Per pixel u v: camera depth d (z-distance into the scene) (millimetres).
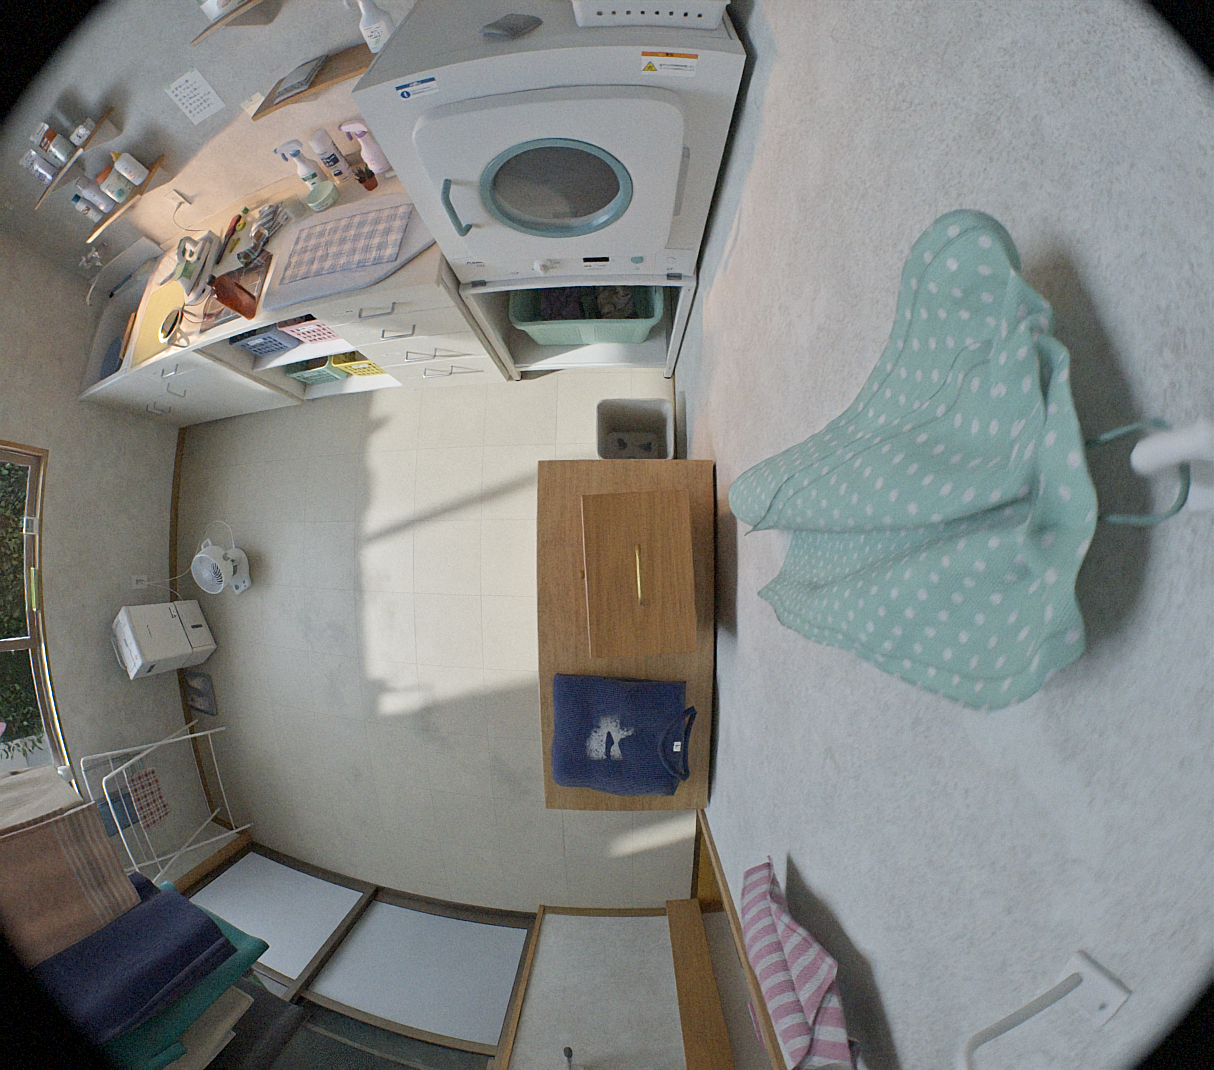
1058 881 99
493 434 1808
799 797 454
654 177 681
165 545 1694
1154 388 85
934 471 177
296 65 529
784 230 479
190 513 1792
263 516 1791
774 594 514
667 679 972
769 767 574
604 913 1658
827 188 345
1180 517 78
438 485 1798
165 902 421
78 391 972
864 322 330
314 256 947
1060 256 119
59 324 738
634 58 437
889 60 177
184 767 1564
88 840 277
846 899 297
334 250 947
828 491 269
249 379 1376
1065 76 55
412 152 593
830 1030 174
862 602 255
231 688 1745
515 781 1735
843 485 251
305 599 1772
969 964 127
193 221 939
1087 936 62
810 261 420
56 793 356
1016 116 103
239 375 1318
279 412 1818
